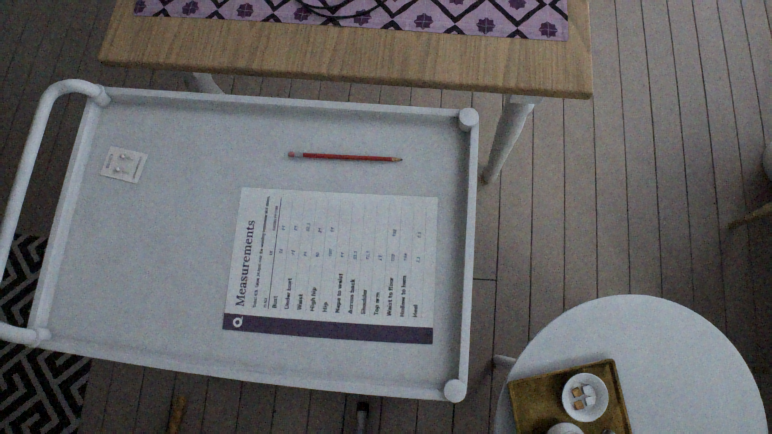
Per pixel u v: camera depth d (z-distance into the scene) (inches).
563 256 59.17
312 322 30.68
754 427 37.34
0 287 57.79
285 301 31.13
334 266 31.89
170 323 30.65
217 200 33.45
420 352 30.04
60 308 30.89
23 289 57.74
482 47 35.01
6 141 64.84
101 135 35.14
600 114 65.37
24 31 71.02
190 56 35.05
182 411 52.63
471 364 55.08
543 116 65.37
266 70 34.67
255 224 32.86
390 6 36.20
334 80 35.08
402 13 35.98
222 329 30.54
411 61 34.69
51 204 61.75
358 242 32.41
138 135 35.12
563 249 59.45
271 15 36.07
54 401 53.25
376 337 30.34
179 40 35.51
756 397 38.15
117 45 35.46
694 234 59.71
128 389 54.06
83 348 29.23
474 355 55.42
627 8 70.99
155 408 53.37
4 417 52.51
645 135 64.30
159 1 36.68
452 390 28.19
